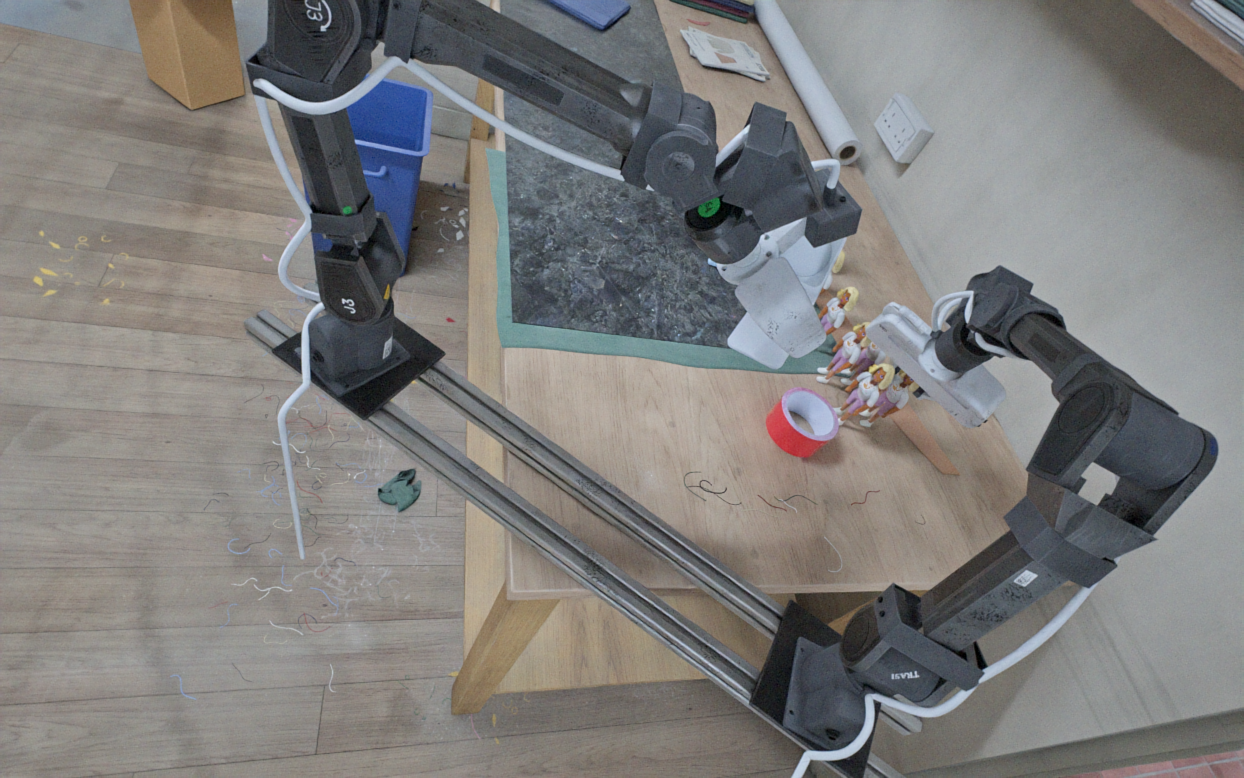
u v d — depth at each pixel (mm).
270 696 1315
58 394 1528
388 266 670
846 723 623
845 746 669
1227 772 1997
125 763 1184
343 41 445
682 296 1075
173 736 1229
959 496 1011
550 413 848
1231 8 682
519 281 970
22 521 1354
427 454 722
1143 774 1894
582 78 476
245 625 1376
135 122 2107
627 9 1671
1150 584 929
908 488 984
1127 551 467
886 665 586
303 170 552
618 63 1496
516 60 462
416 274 2115
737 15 1901
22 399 1496
